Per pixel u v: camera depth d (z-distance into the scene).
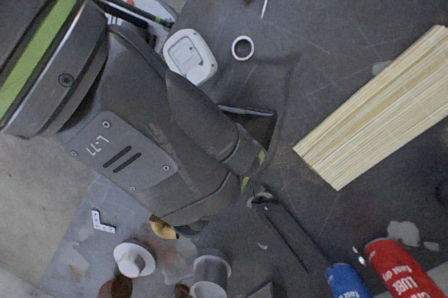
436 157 0.319
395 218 0.368
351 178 0.343
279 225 0.417
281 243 0.420
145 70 0.075
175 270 0.524
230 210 0.424
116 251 0.517
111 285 0.520
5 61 0.050
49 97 0.058
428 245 0.375
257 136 0.338
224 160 0.095
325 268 0.437
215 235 0.457
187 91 0.084
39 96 0.056
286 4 0.281
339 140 0.329
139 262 0.493
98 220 0.499
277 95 0.327
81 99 0.065
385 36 0.275
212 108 0.090
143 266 0.502
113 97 0.071
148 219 0.474
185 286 0.534
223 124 0.091
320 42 0.290
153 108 0.078
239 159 0.095
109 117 0.072
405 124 0.301
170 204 0.106
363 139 0.321
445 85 0.275
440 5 0.255
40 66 0.055
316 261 0.434
